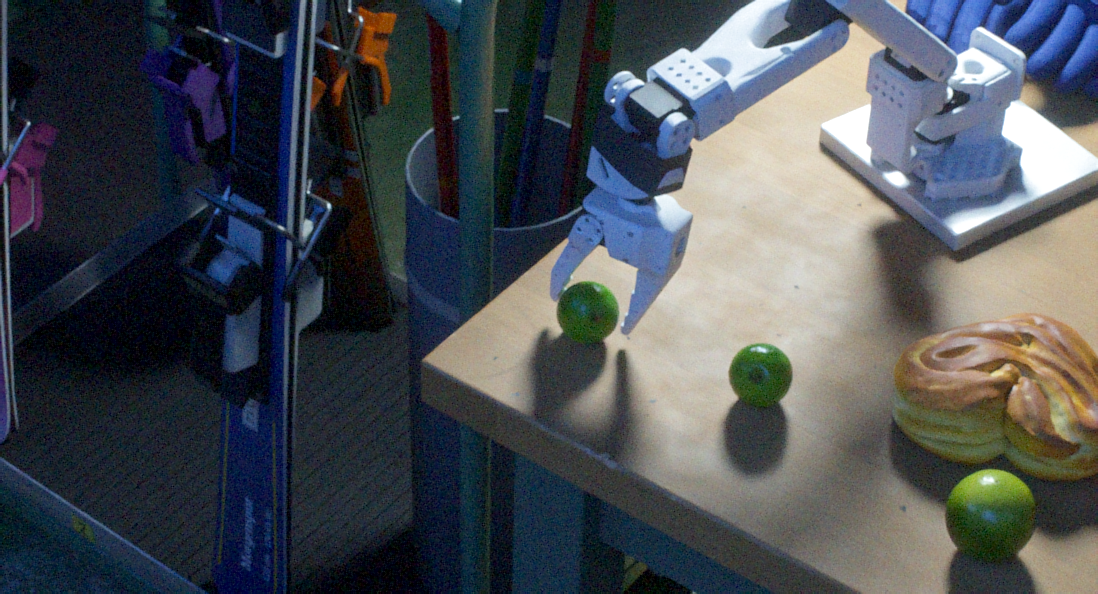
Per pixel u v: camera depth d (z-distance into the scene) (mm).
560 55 3117
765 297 1571
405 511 2259
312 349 2440
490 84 1574
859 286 1582
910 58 1519
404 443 2335
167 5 3185
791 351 1530
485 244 1664
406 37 3143
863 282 1586
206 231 1942
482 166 1616
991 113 1641
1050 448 1415
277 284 1927
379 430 2346
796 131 1718
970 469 1447
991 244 1621
